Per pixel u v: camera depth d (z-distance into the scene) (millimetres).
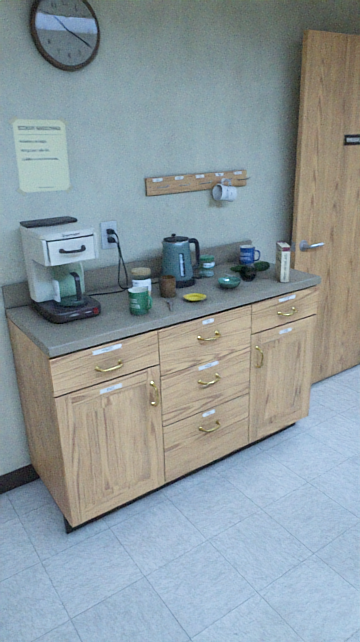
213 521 2124
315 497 2245
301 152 2568
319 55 2446
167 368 2013
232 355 2210
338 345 3266
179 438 2170
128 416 1970
